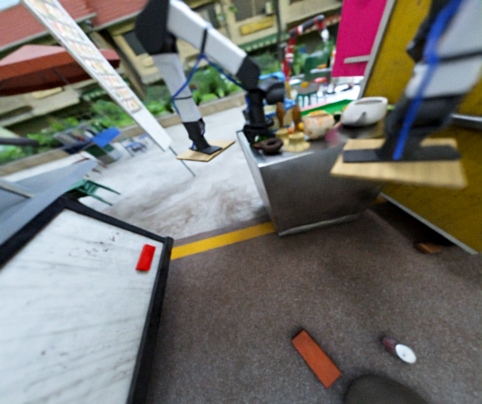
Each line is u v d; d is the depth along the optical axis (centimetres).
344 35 74.3
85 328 46.1
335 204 81.5
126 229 73.3
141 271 71.8
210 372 70.9
